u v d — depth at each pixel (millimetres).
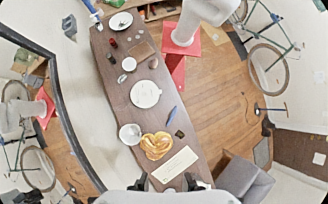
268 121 1438
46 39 204
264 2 700
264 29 924
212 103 1425
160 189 561
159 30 1394
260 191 794
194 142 582
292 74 847
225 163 1430
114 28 545
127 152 586
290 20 507
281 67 1003
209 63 1436
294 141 972
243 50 1490
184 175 129
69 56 347
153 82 548
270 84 1325
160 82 574
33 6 101
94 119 408
